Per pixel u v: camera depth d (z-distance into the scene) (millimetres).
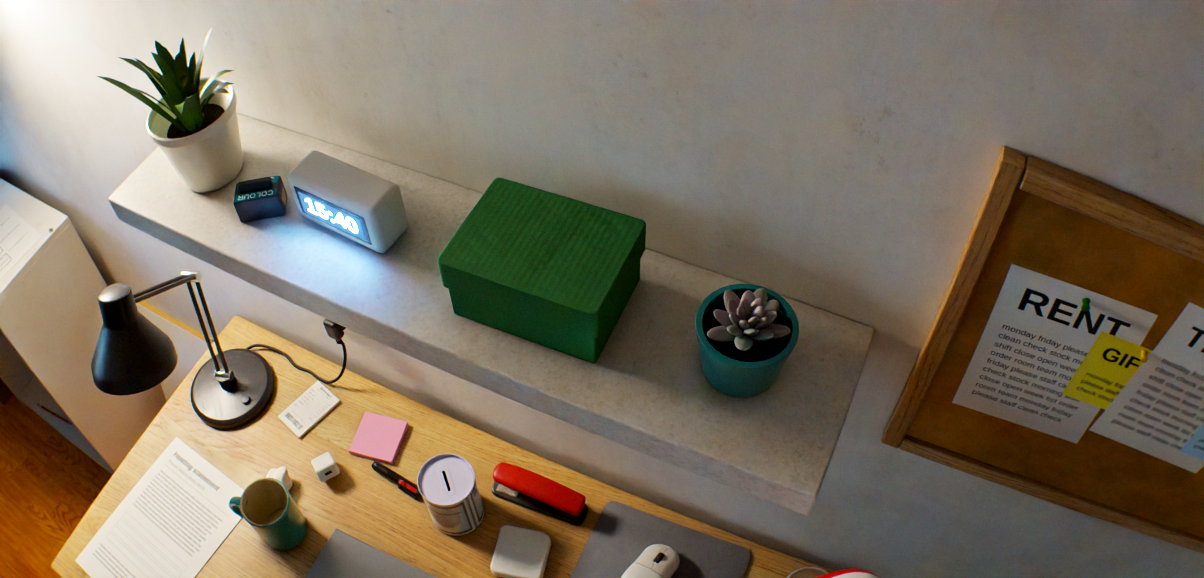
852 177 731
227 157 963
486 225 829
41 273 1591
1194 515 791
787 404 793
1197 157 545
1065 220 636
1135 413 736
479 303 830
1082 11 522
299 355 1481
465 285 809
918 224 732
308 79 965
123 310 1047
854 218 762
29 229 1599
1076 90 567
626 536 1266
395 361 1391
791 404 793
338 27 878
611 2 711
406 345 865
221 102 972
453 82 865
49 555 1958
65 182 1579
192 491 1303
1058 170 614
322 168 903
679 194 841
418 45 847
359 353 1435
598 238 816
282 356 1480
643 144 814
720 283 884
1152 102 538
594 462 1331
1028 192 628
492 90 849
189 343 1789
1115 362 707
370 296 879
